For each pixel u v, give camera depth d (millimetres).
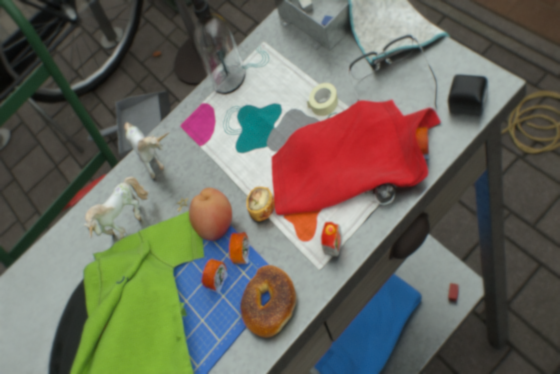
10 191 2804
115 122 2829
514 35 2424
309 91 1377
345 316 1253
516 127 2236
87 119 1761
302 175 1262
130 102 2827
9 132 2986
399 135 1242
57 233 1392
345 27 1418
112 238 1341
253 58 1476
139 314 1167
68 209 2657
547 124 2203
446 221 2136
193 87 2794
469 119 1227
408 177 1183
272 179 1288
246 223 1260
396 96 1304
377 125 1254
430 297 1804
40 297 1321
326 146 1257
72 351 1226
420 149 1177
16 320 1310
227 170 1338
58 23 2740
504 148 2211
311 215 1223
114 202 1290
